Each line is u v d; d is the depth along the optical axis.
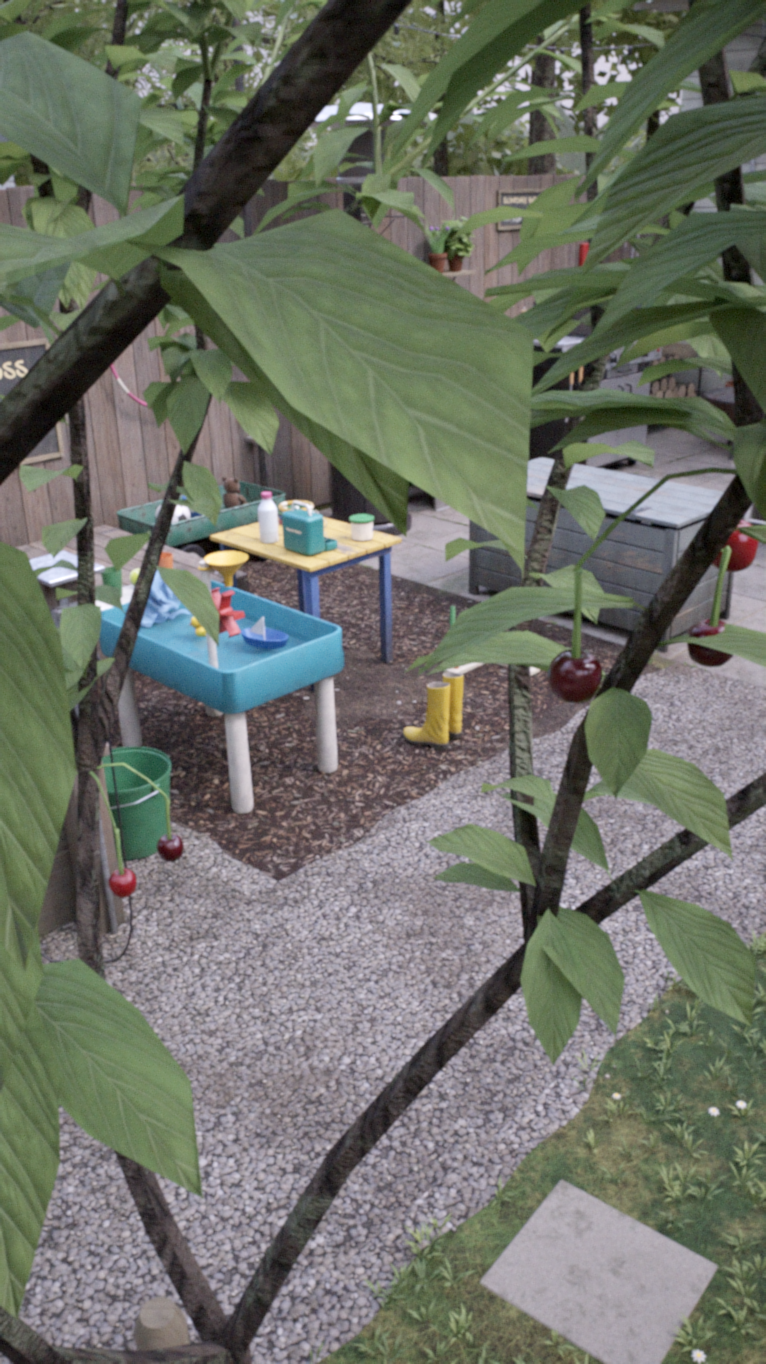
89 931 0.909
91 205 5.080
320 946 2.858
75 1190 2.166
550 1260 2.002
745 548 0.513
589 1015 2.599
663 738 3.869
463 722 4.018
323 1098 2.380
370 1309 1.922
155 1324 0.971
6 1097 0.278
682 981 2.667
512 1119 2.315
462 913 2.975
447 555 0.799
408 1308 1.923
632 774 0.529
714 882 3.076
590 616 0.643
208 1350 0.848
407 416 0.132
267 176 0.181
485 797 3.528
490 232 7.003
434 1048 0.729
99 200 5.101
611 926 2.907
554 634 4.767
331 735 3.644
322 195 5.996
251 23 0.913
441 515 6.470
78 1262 2.016
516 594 0.513
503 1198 2.133
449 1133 2.284
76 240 0.135
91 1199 2.146
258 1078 2.437
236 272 0.151
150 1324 0.971
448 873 0.732
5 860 0.181
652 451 0.628
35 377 0.207
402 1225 2.081
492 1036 2.543
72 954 2.845
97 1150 2.254
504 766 3.711
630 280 0.314
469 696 4.215
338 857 3.234
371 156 5.408
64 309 0.780
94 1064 0.297
